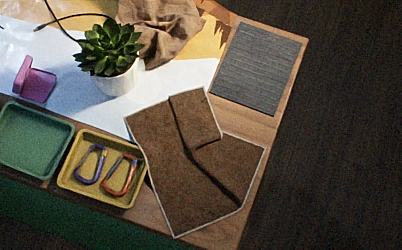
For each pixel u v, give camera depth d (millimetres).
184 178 1310
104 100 1384
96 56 1255
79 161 1323
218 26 1466
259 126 1364
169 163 1323
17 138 1343
